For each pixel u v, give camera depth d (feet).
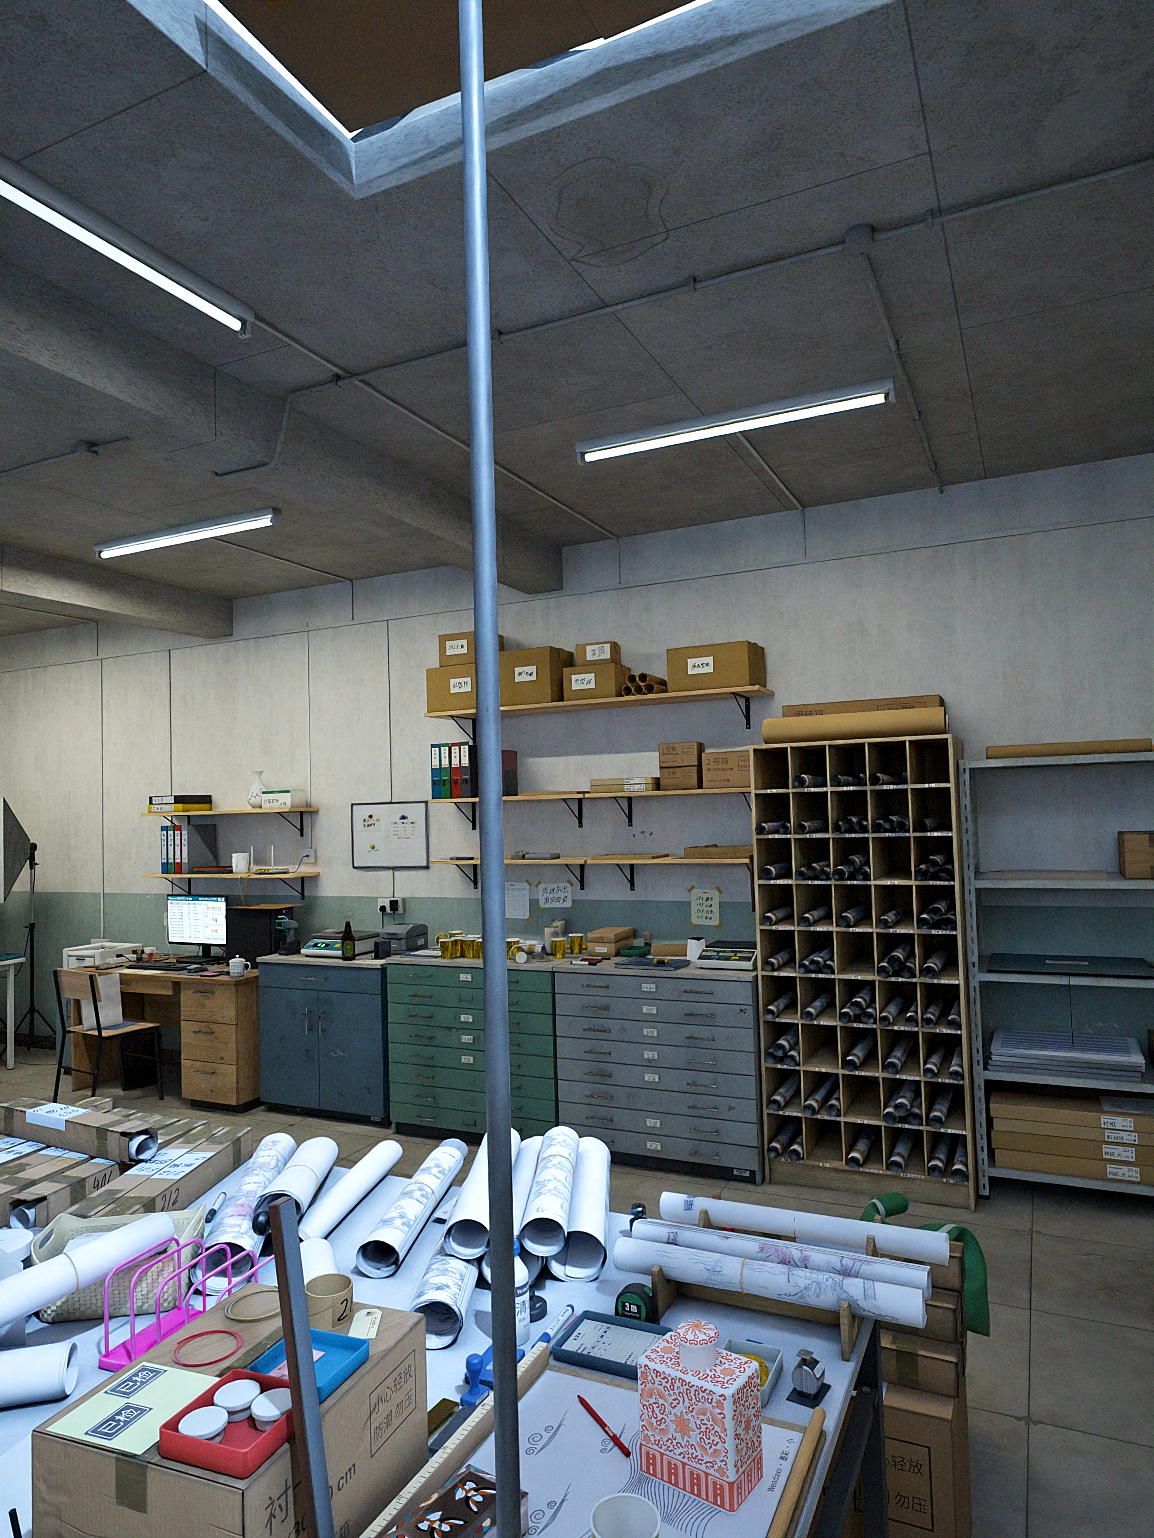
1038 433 12.721
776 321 9.555
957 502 14.657
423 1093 15.903
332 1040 16.975
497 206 7.607
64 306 8.590
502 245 8.133
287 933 18.031
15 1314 4.984
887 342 10.064
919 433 12.356
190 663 21.435
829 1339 5.174
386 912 18.842
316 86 6.886
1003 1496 7.402
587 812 17.169
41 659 23.587
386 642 19.116
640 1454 4.120
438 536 13.896
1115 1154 12.283
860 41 6.063
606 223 7.871
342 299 8.908
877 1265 5.307
